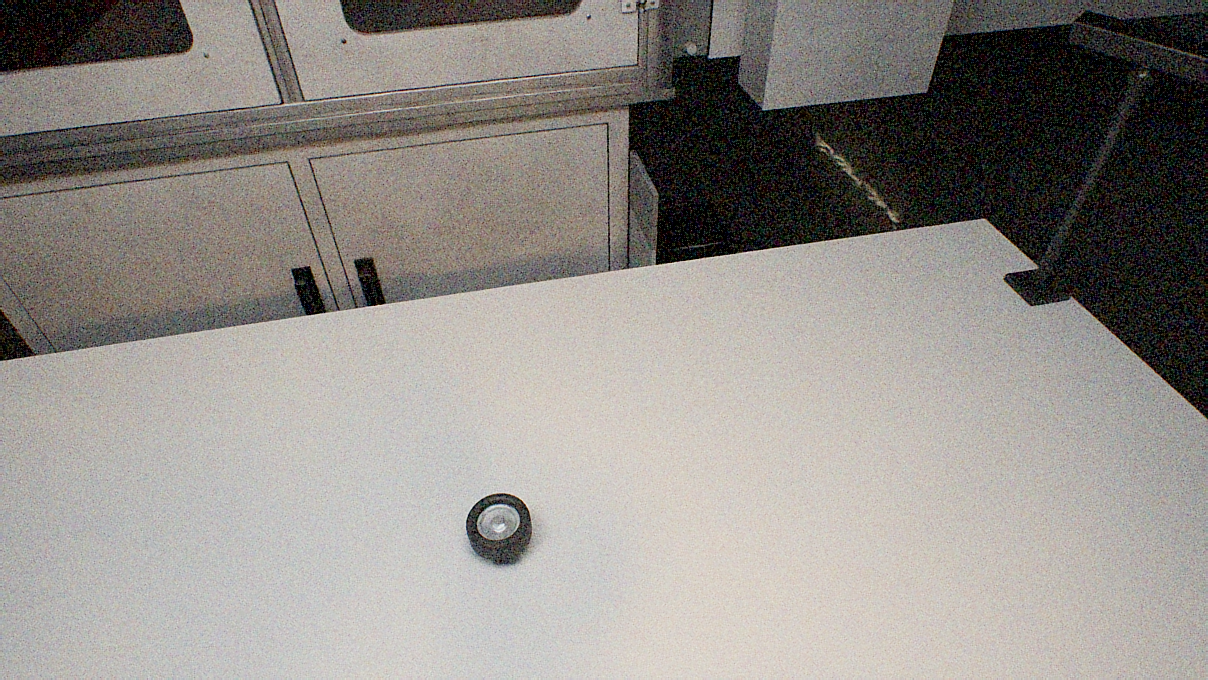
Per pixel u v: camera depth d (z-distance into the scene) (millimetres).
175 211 1115
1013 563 649
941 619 611
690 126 2871
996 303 926
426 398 817
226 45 955
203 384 840
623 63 1096
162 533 688
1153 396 799
